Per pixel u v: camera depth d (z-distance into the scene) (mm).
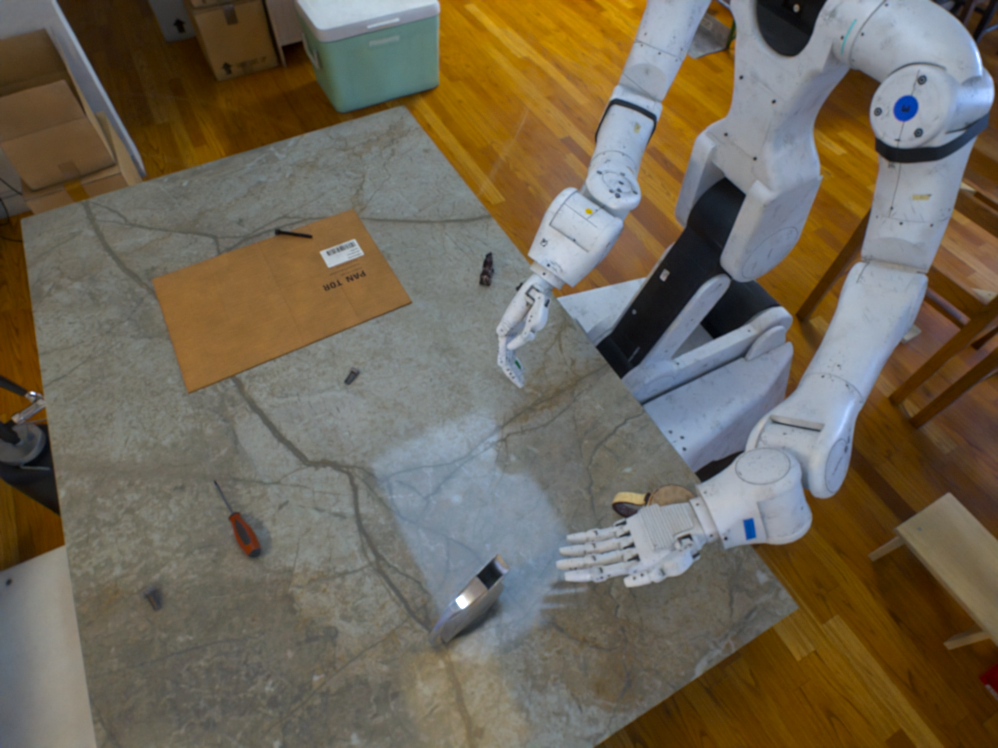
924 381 1764
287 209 1285
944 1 2997
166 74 2884
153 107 2727
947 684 1423
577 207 824
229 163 1371
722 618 826
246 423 990
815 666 1445
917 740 1357
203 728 745
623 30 3162
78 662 1372
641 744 1351
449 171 1362
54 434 975
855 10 734
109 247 1216
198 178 1341
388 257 1207
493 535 889
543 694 771
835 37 765
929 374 1737
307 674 781
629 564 711
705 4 984
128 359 1060
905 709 1393
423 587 845
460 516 905
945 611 1519
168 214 1273
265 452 961
